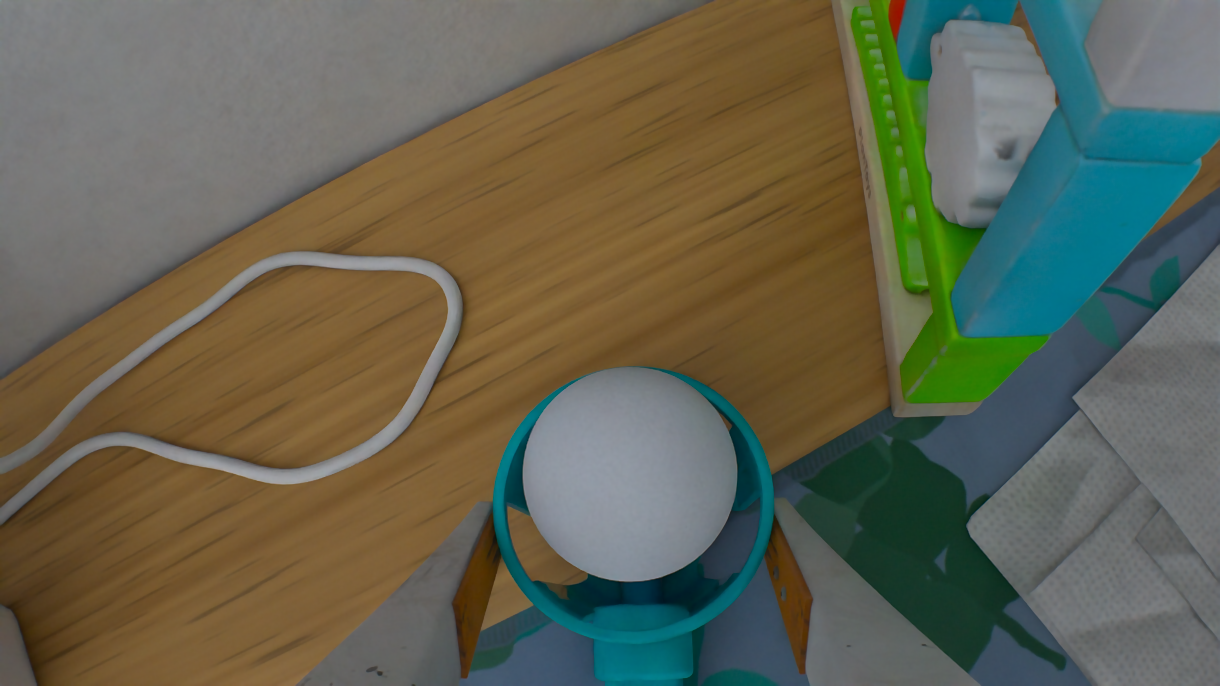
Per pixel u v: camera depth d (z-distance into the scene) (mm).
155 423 202
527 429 155
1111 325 188
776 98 224
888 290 186
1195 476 166
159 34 160
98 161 179
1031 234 103
